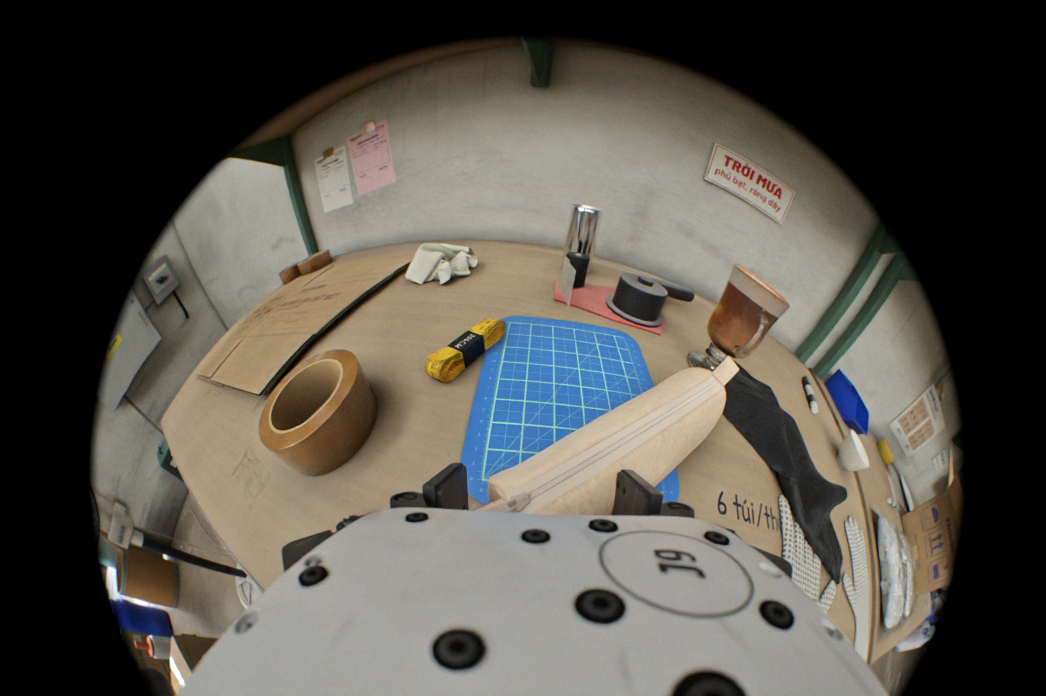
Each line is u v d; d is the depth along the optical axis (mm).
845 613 124
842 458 225
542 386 225
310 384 182
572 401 220
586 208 252
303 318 268
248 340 256
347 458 179
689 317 348
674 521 56
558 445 142
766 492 197
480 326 231
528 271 363
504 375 229
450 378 223
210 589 626
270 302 348
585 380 234
